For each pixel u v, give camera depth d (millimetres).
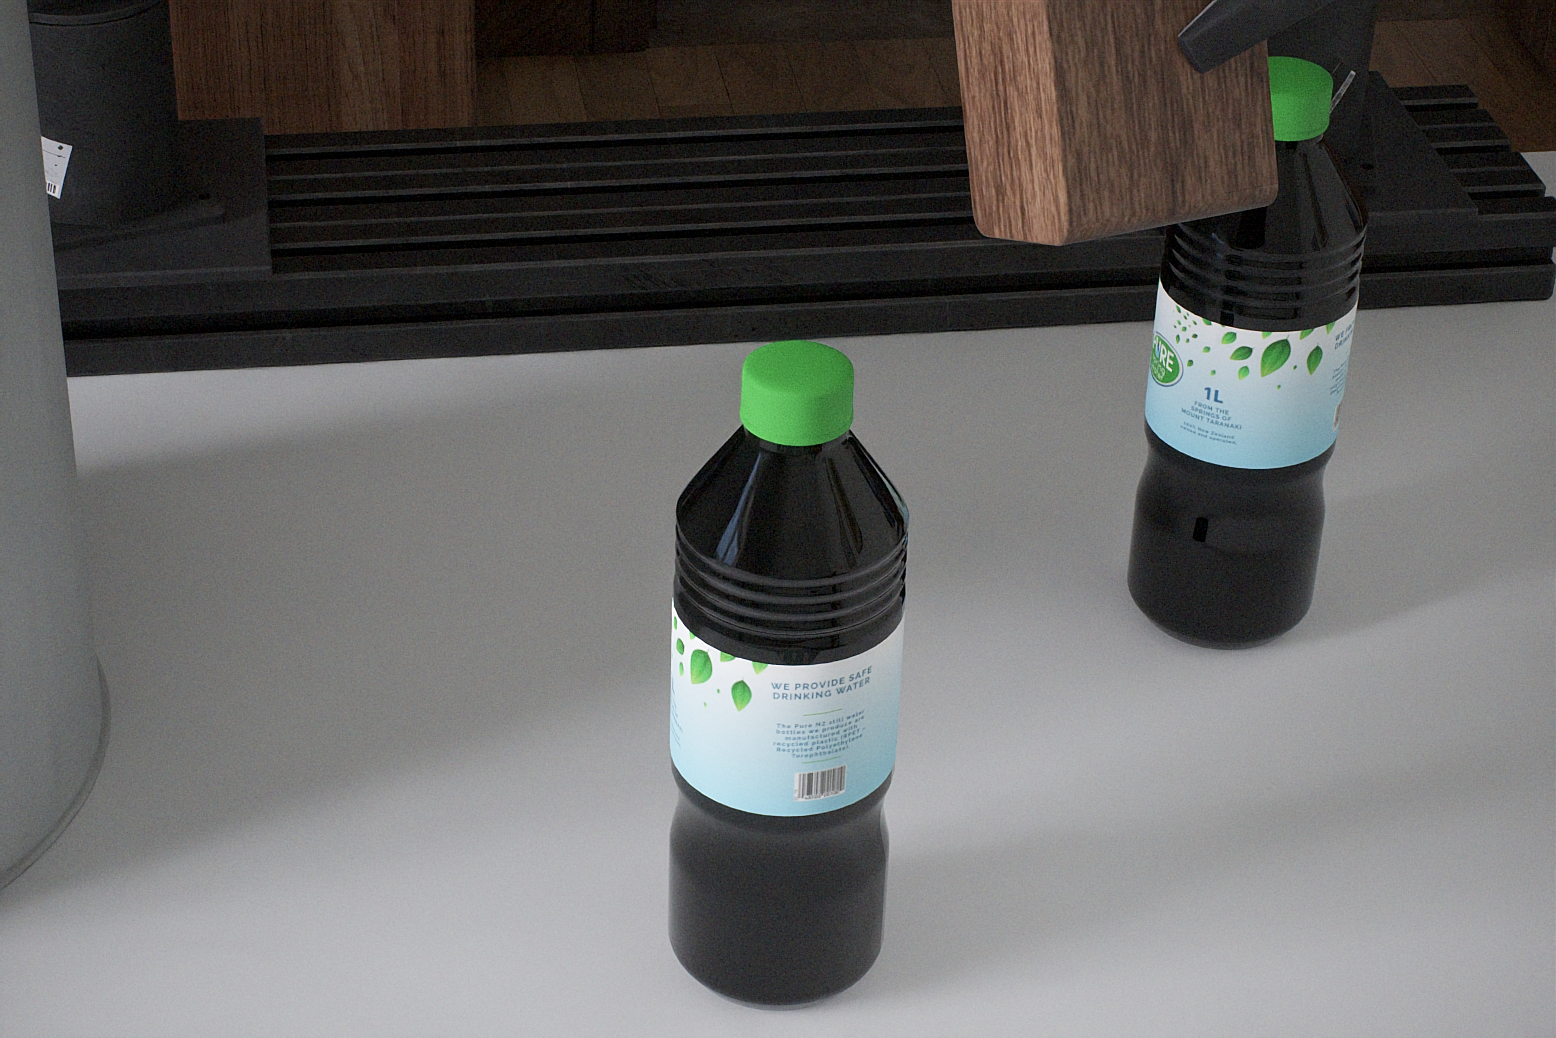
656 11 3192
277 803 1002
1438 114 1348
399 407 1203
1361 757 1040
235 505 1143
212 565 1111
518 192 1270
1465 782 1030
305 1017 921
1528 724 1057
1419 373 1247
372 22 2459
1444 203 1267
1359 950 960
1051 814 1010
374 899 965
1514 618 1109
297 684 1055
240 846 984
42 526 941
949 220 1262
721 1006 930
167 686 1052
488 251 1222
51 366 937
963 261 1245
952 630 1092
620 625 1089
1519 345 1268
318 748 1026
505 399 1210
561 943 951
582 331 1235
